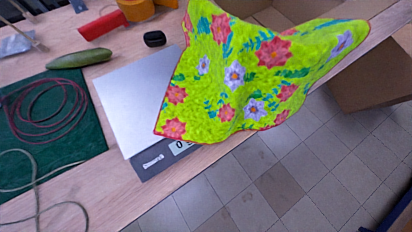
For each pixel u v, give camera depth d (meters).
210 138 0.272
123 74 0.308
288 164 1.107
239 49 0.203
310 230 0.955
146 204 0.252
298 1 0.378
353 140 1.182
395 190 1.049
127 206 0.251
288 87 0.241
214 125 0.265
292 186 1.051
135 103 0.283
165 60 0.323
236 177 1.069
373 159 1.128
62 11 0.434
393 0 0.231
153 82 0.302
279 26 0.410
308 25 0.255
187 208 0.993
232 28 0.198
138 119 0.271
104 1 0.453
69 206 0.250
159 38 0.354
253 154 1.132
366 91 1.083
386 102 1.026
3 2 1.287
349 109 1.219
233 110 0.246
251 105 0.288
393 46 0.909
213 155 0.284
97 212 0.247
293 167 1.099
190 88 0.293
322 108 1.286
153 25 0.416
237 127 0.300
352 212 0.996
